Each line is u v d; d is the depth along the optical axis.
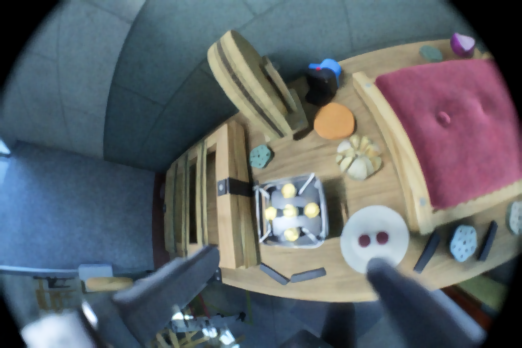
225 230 0.294
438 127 0.095
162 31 0.152
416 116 0.115
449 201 0.084
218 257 0.092
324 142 0.269
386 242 0.167
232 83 0.162
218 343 0.969
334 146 0.255
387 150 0.186
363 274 0.187
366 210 0.192
